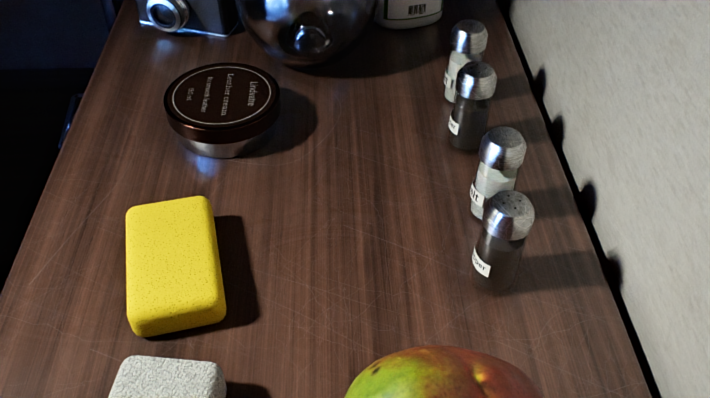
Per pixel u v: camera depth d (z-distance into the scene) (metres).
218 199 0.557
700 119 0.392
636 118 0.475
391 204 0.556
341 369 0.444
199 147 0.587
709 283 0.386
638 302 0.478
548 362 0.450
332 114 0.642
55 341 0.456
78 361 0.445
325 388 0.434
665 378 0.440
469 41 0.600
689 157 0.405
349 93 0.667
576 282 0.499
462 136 0.592
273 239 0.526
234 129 0.566
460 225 0.539
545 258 0.516
